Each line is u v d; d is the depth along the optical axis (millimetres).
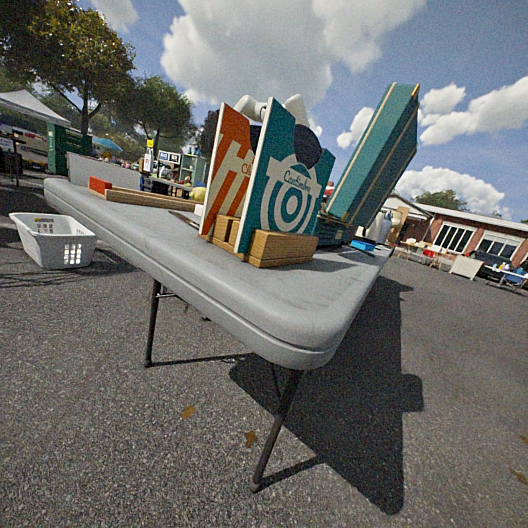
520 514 752
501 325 3152
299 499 631
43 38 20132
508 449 1011
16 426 619
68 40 20021
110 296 1325
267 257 266
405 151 526
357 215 520
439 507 707
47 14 19929
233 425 783
